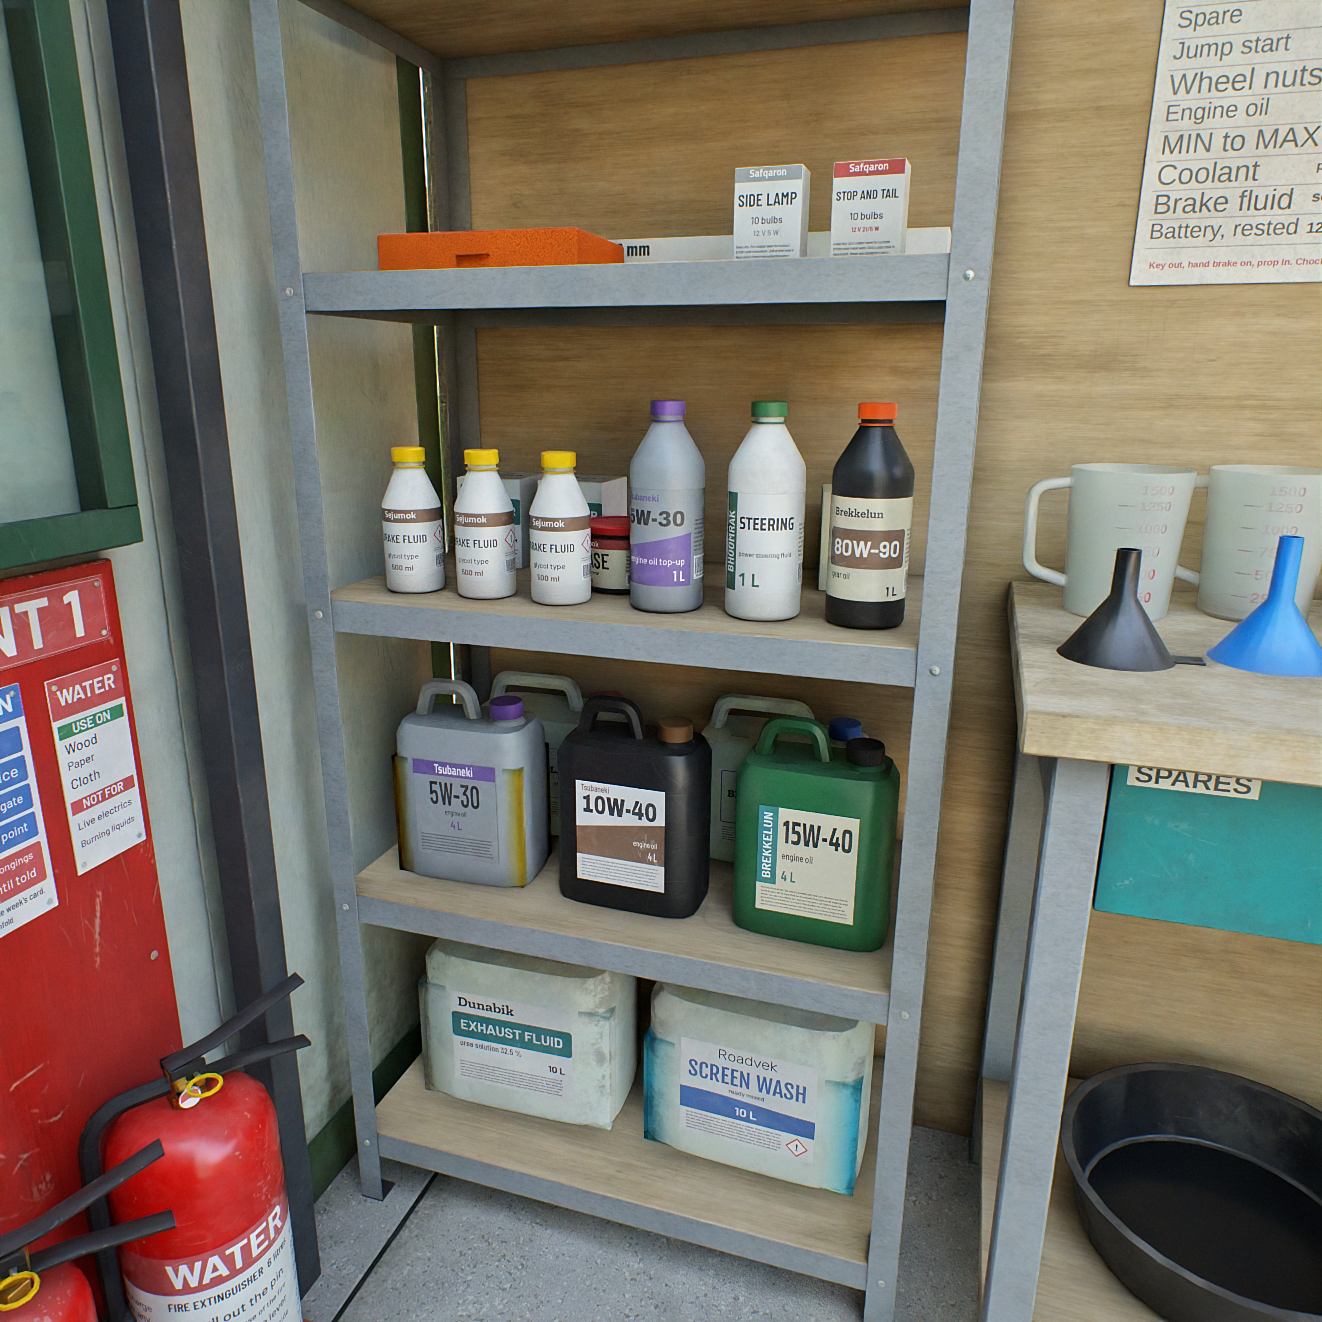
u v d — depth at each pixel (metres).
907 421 1.308
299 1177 1.248
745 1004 1.303
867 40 1.208
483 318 1.449
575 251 1.090
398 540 1.196
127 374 0.992
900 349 1.288
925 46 1.191
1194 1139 1.326
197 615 1.033
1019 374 1.252
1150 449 1.228
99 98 0.930
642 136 1.319
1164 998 1.402
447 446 1.574
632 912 1.257
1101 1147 1.306
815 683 1.442
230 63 1.085
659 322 1.371
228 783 1.081
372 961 1.524
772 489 1.044
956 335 0.895
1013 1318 0.996
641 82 1.302
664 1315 1.261
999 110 0.840
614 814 1.226
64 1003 0.967
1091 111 1.155
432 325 1.407
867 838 1.131
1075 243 1.195
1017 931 1.385
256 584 1.200
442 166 1.397
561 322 1.414
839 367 1.317
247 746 1.084
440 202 1.400
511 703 1.287
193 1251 0.940
